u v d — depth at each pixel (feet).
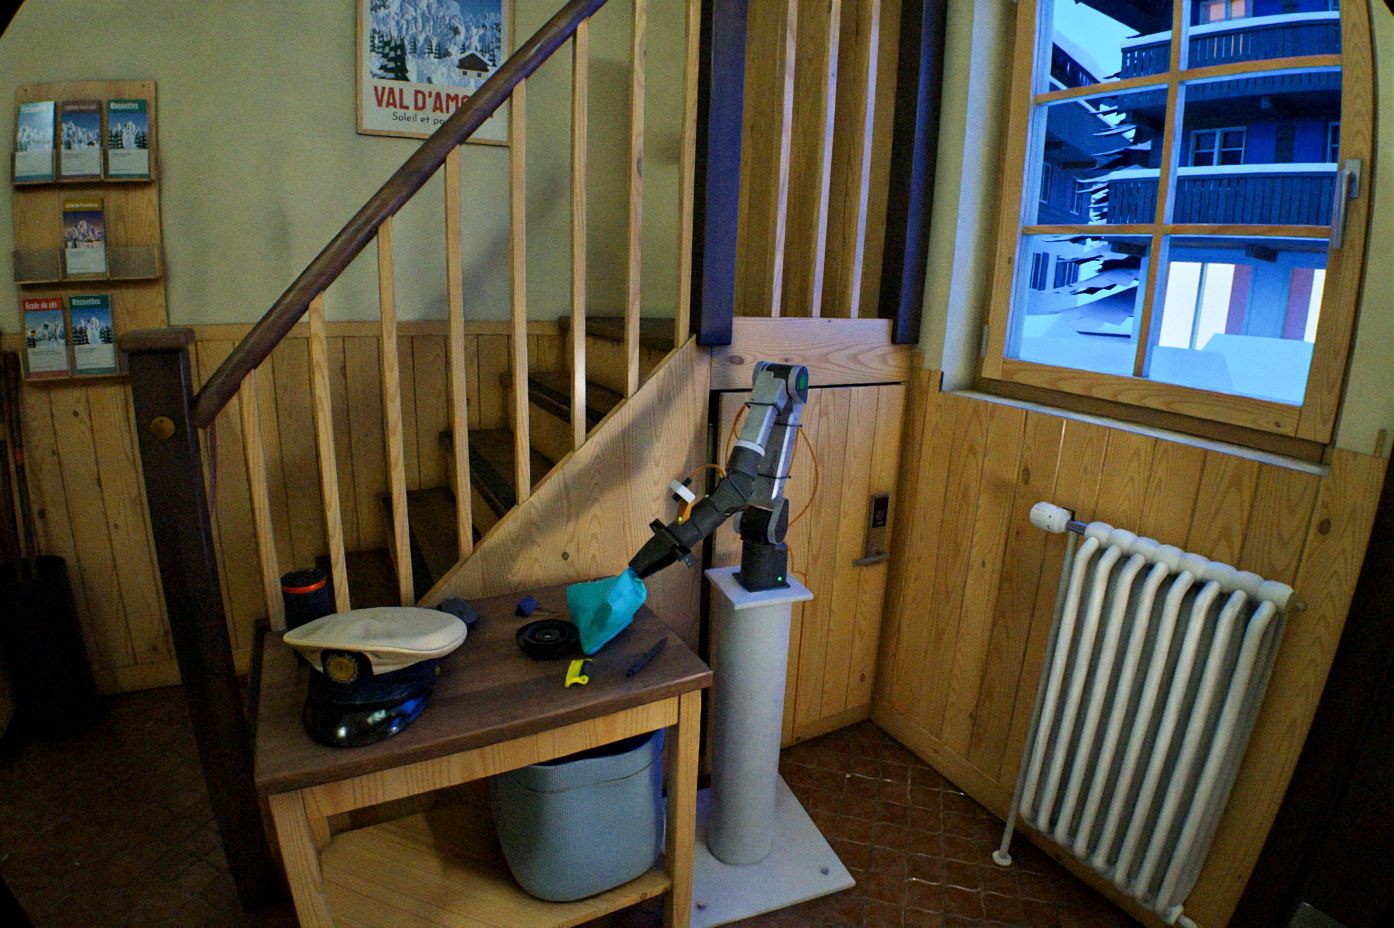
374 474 7.067
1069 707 4.187
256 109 5.801
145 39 5.208
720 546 5.273
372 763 2.871
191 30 5.373
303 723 3.004
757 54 7.236
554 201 7.321
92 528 5.876
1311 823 3.343
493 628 4.009
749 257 7.719
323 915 2.973
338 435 6.810
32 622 5.164
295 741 2.901
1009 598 5.201
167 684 6.468
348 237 3.647
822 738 6.405
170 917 3.955
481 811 4.517
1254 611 3.507
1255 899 3.598
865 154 5.181
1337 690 3.255
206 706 3.749
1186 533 4.008
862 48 5.884
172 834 4.659
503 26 6.608
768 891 4.622
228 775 3.887
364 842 4.151
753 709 4.519
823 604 5.954
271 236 6.122
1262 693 3.486
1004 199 5.314
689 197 4.579
